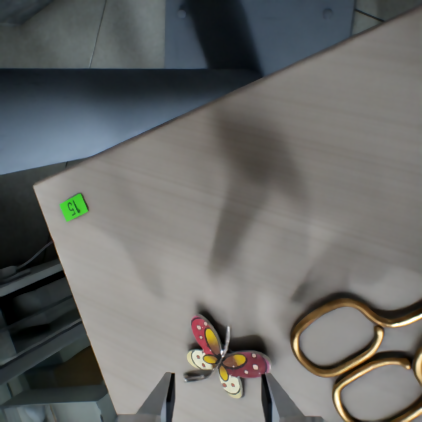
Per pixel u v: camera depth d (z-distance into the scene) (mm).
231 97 265
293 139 254
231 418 312
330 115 242
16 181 1693
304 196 258
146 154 299
